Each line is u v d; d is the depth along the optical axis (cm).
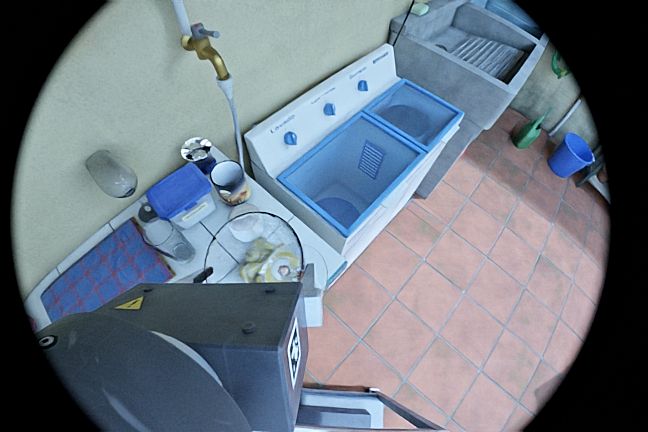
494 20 125.5
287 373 10.3
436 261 152.6
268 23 65.7
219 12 54.1
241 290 14.9
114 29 40.7
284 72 83.0
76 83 41.7
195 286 15.8
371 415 99.5
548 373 121.9
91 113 47.8
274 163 83.5
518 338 132.2
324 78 101.0
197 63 59.1
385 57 98.9
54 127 43.2
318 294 16.4
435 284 146.4
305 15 72.6
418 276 148.5
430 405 118.5
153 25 45.9
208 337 10.5
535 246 157.5
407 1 105.1
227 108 75.6
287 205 89.8
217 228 67.5
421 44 104.5
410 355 129.5
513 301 141.6
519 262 152.5
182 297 14.4
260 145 77.5
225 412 7.2
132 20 42.1
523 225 164.3
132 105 53.8
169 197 59.1
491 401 117.9
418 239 158.9
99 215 64.6
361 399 102.3
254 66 72.5
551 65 161.6
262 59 72.8
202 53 48.5
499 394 119.2
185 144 68.9
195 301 13.8
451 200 172.0
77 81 41.6
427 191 164.5
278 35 70.9
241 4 56.5
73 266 59.4
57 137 44.9
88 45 38.8
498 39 131.5
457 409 117.1
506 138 200.6
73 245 63.1
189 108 65.9
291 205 86.7
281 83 85.4
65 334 6.4
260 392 10.2
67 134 46.3
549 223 165.4
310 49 84.3
